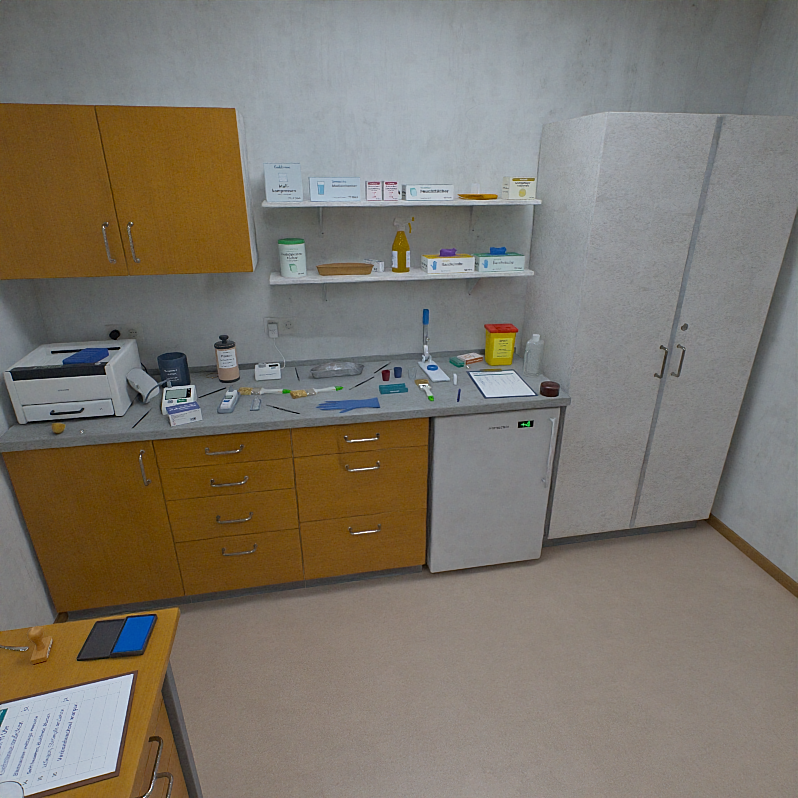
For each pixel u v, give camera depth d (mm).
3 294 1949
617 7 2172
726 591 2366
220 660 2031
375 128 2180
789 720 1807
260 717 1818
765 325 2399
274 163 1986
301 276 2188
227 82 2021
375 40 2058
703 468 2556
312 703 1866
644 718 1814
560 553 2604
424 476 2195
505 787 1610
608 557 2577
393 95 2144
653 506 2593
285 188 2027
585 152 1969
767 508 2462
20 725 1029
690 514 2664
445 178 2310
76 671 1145
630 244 2024
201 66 1985
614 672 1982
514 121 2271
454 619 2218
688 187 1977
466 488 2261
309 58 2040
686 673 1978
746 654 2056
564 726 1788
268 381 2313
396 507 2230
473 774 1645
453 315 2569
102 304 2249
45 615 2073
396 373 2339
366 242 2354
